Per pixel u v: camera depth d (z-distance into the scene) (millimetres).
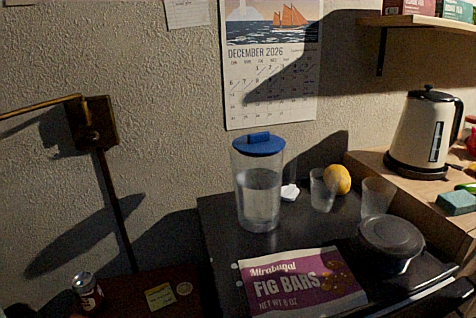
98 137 610
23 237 692
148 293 722
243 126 722
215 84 662
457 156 759
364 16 684
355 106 794
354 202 674
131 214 750
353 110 798
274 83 695
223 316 404
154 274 795
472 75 876
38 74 548
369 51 731
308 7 636
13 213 657
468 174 652
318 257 497
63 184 664
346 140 837
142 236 790
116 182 700
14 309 786
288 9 626
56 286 788
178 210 784
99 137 620
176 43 601
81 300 622
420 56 782
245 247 545
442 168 643
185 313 668
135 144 672
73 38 540
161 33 584
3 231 669
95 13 532
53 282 779
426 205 545
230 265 503
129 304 693
